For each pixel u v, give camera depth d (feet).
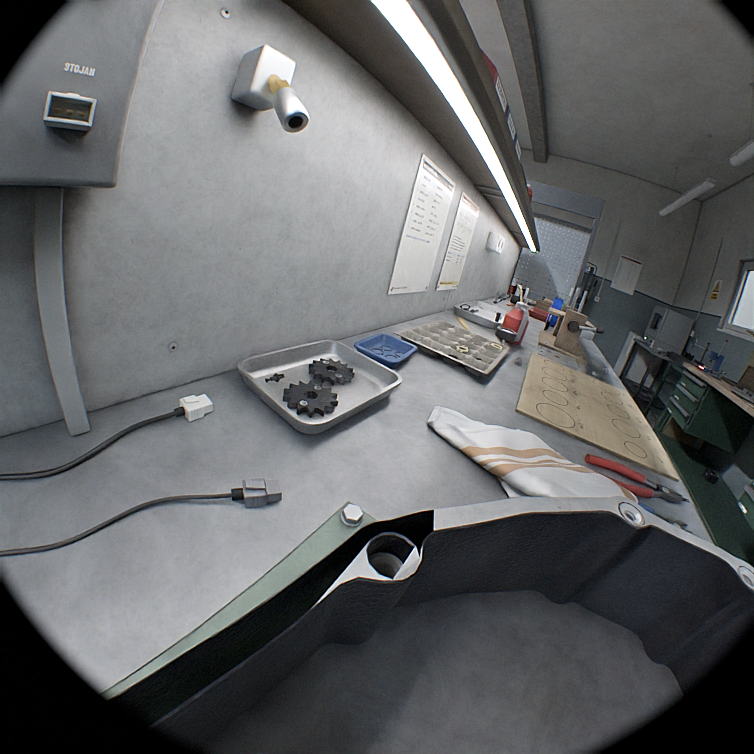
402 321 2.392
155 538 0.416
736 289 6.865
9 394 0.387
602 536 0.201
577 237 6.960
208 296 0.902
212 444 0.722
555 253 7.349
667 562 0.167
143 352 0.746
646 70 4.991
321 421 0.854
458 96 1.013
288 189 1.019
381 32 0.756
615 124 8.476
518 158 1.868
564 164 13.725
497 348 2.189
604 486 0.806
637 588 0.183
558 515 0.195
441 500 0.762
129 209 0.576
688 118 5.742
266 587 0.400
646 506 0.765
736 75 3.061
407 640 0.183
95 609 0.234
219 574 0.410
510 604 0.225
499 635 0.192
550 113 9.898
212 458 0.677
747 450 4.317
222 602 0.362
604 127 9.072
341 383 1.224
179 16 0.416
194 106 0.597
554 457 0.969
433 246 2.352
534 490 0.754
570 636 0.185
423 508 0.722
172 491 0.536
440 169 1.990
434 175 1.922
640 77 5.395
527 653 0.173
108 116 0.287
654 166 9.861
